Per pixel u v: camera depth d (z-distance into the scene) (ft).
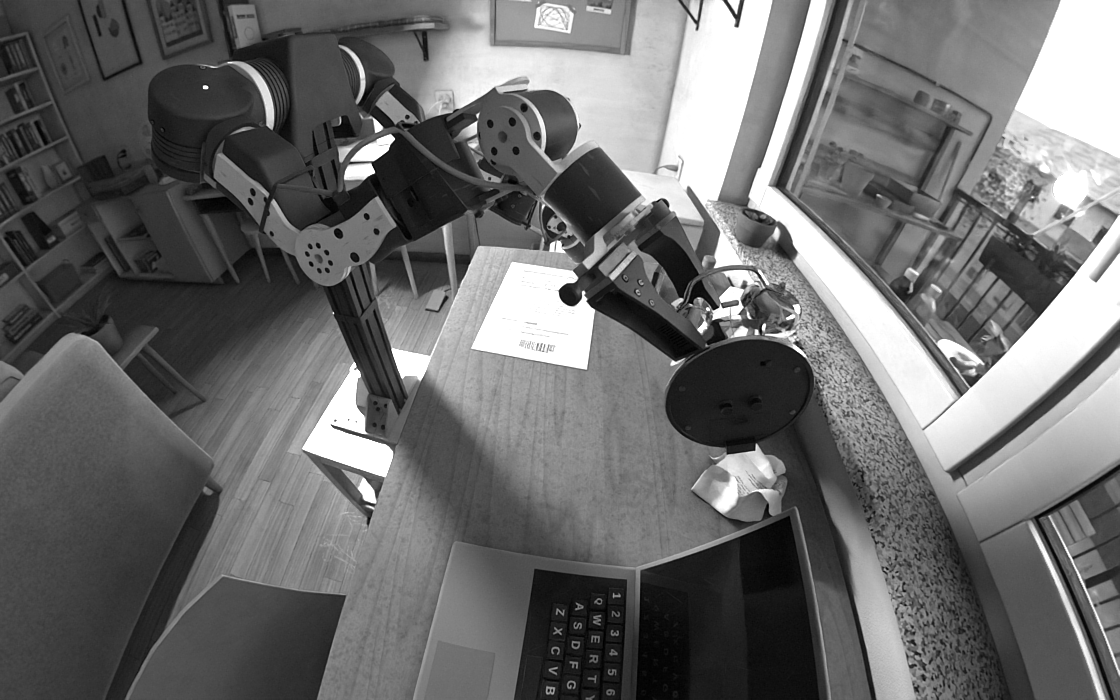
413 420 1.734
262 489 3.577
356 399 2.686
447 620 1.073
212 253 6.080
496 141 0.743
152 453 2.418
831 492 1.448
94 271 6.373
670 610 0.960
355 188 0.852
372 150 4.521
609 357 2.112
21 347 4.439
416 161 0.788
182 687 0.737
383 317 5.888
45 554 1.264
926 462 1.159
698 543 1.347
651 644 0.954
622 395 1.914
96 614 1.548
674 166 4.335
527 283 2.596
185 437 2.859
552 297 2.491
